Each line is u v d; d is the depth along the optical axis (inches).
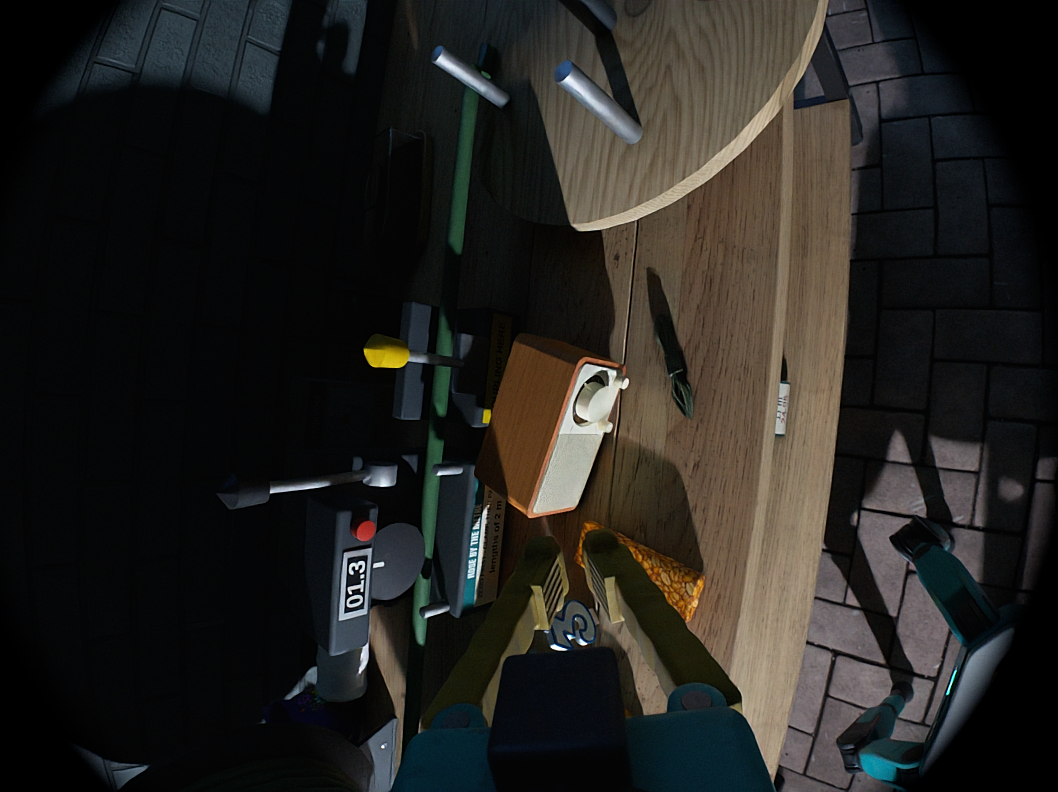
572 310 19.77
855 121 34.98
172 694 25.42
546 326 20.68
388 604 25.34
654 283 17.30
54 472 21.12
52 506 21.08
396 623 27.03
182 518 25.73
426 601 20.62
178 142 23.87
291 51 27.54
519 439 16.90
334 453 18.57
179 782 17.36
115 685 23.15
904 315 35.84
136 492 23.97
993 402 31.22
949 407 33.36
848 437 38.33
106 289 22.28
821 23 12.21
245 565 28.44
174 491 25.37
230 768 18.62
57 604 21.17
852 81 38.39
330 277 31.07
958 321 33.10
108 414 22.81
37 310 20.11
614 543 9.67
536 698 4.55
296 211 29.06
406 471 20.84
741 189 15.26
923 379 34.72
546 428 16.09
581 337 19.38
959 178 32.80
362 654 27.49
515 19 20.33
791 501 34.29
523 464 16.70
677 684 6.08
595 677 4.68
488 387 20.56
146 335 23.85
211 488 26.80
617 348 18.21
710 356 15.76
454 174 20.37
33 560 20.38
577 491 18.07
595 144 17.01
